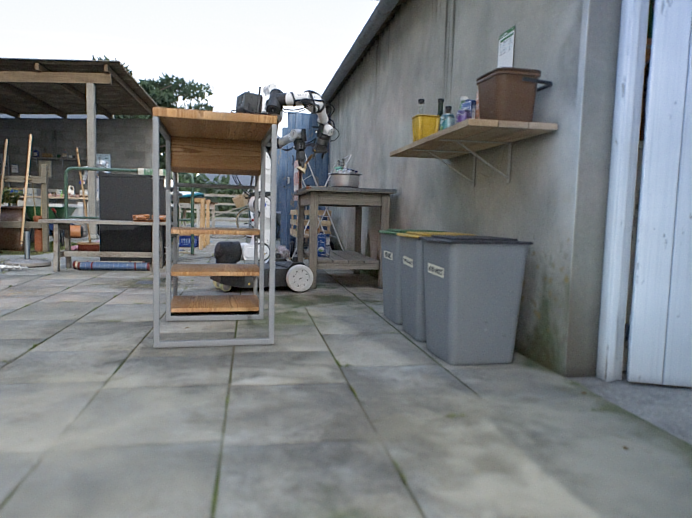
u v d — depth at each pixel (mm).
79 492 1081
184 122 2268
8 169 13639
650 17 2018
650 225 1837
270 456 1259
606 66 1872
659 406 1676
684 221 1817
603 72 1872
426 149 2687
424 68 3580
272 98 3684
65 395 1632
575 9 1916
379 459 1258
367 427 1445
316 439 1360
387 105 4543
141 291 3720
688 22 1769
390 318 2920
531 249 2191
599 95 1877
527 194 2228
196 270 2844
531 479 1182
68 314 2860
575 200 1901
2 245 6739
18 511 1010
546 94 2095
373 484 1141
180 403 1588
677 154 1805
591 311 1946
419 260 2393
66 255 4891
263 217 2808
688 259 1824
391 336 2538
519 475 1199
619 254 1875
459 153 2820
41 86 11005
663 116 1804
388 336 2536
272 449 1296
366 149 5350
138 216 4816
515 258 2051
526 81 2007
